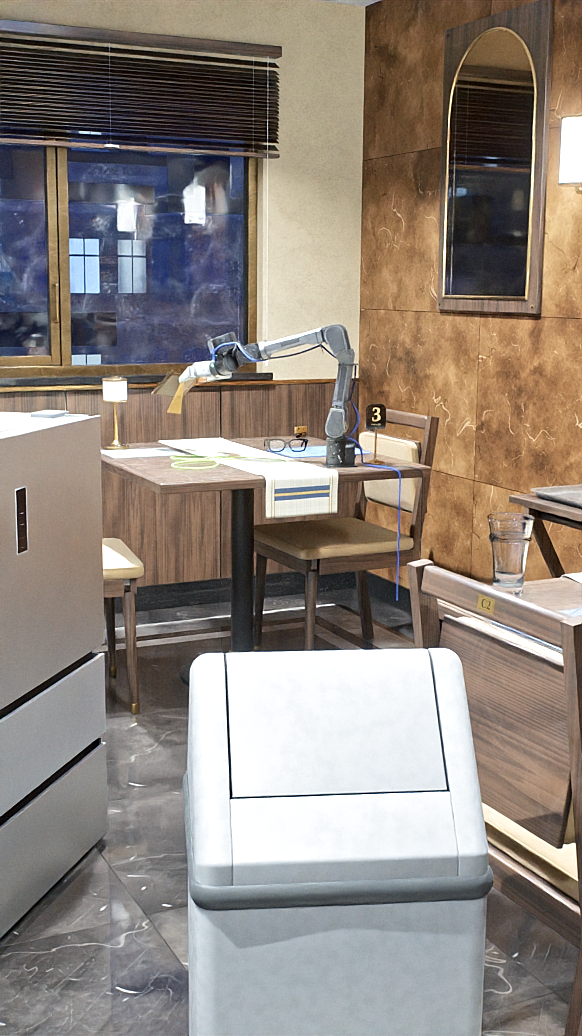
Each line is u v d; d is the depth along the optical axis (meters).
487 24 4.312
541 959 2.485
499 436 4.463
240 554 4.175
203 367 3.986
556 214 4.085
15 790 2.535
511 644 1.855
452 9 4.534
